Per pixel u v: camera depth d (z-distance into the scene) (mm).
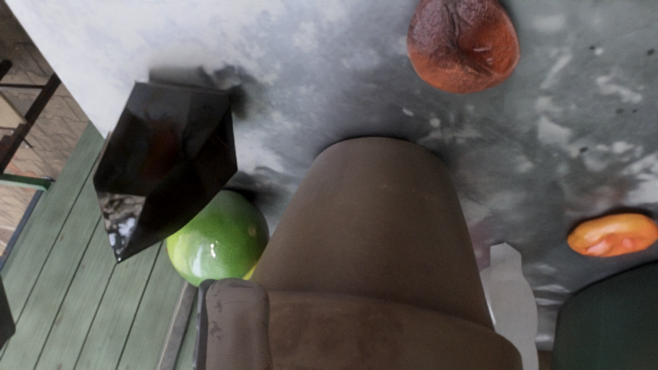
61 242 1182
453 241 132
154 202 127
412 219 130
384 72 134
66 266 1139
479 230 213
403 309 100
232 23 128
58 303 1080
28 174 2381
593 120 133
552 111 134
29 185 1271
